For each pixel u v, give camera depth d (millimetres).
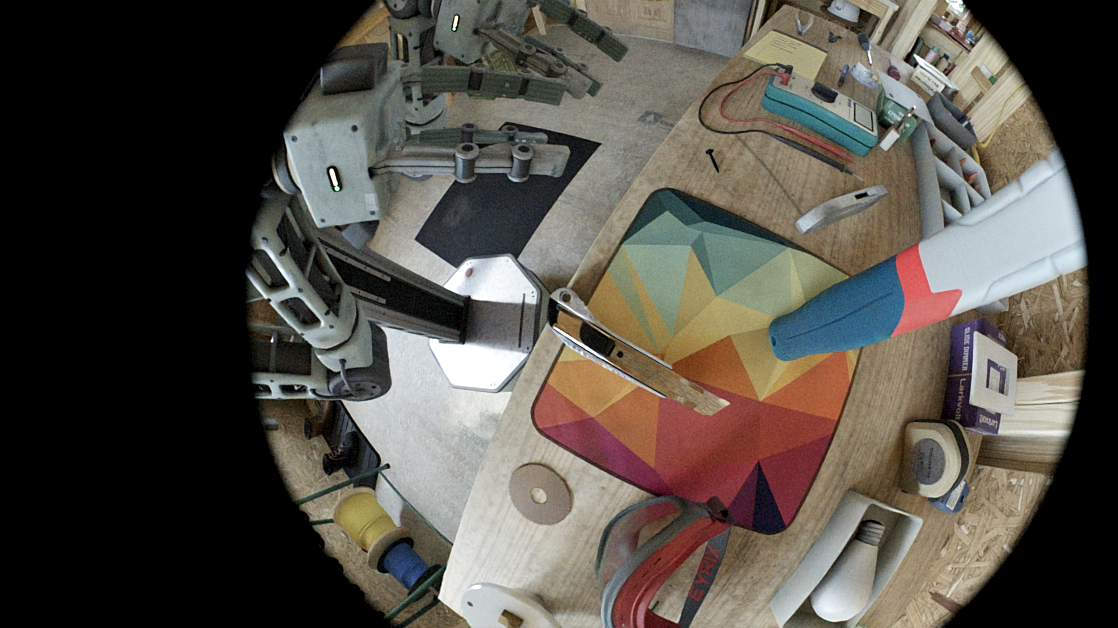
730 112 311
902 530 168
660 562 135
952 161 288
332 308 150
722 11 1223
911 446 197
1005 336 186
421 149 107
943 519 181
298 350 149
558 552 186
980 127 341
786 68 277
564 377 227
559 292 233
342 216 95
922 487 166
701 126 302
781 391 226
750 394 226
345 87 56
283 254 77
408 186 1321
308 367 158
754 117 310
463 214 1242
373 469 868
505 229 1214
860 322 115
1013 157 265
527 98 163
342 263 348
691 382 216
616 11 1461
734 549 191
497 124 1428
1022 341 226
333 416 899
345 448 806
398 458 912
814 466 209
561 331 225
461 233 1212
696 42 1538
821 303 147
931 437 174
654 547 137
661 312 243
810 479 206
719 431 218
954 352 227
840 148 303
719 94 322
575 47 1683
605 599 121
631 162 1317
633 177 1291
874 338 111
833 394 225
